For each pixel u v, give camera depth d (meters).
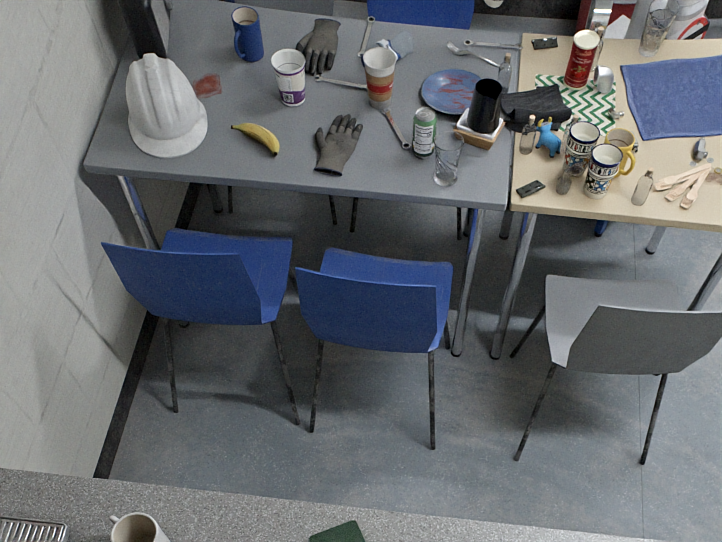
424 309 1.693
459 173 1.846
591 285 2.059
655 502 2.283
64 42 1.797
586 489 2.297
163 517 1.236
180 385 2.428
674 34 2.095
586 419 2.406
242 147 1.871
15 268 1.651
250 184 1.835
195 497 1.253
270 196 2.798
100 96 1.963
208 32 2.056
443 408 2.413
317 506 1.251
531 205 1.805
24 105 1.645
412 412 2.405
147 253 1.638
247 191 2.807
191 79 1.977
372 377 2.459
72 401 1.992
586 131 1.788
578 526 2.243
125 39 2.090
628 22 2.408
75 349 1.975
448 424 2.388
